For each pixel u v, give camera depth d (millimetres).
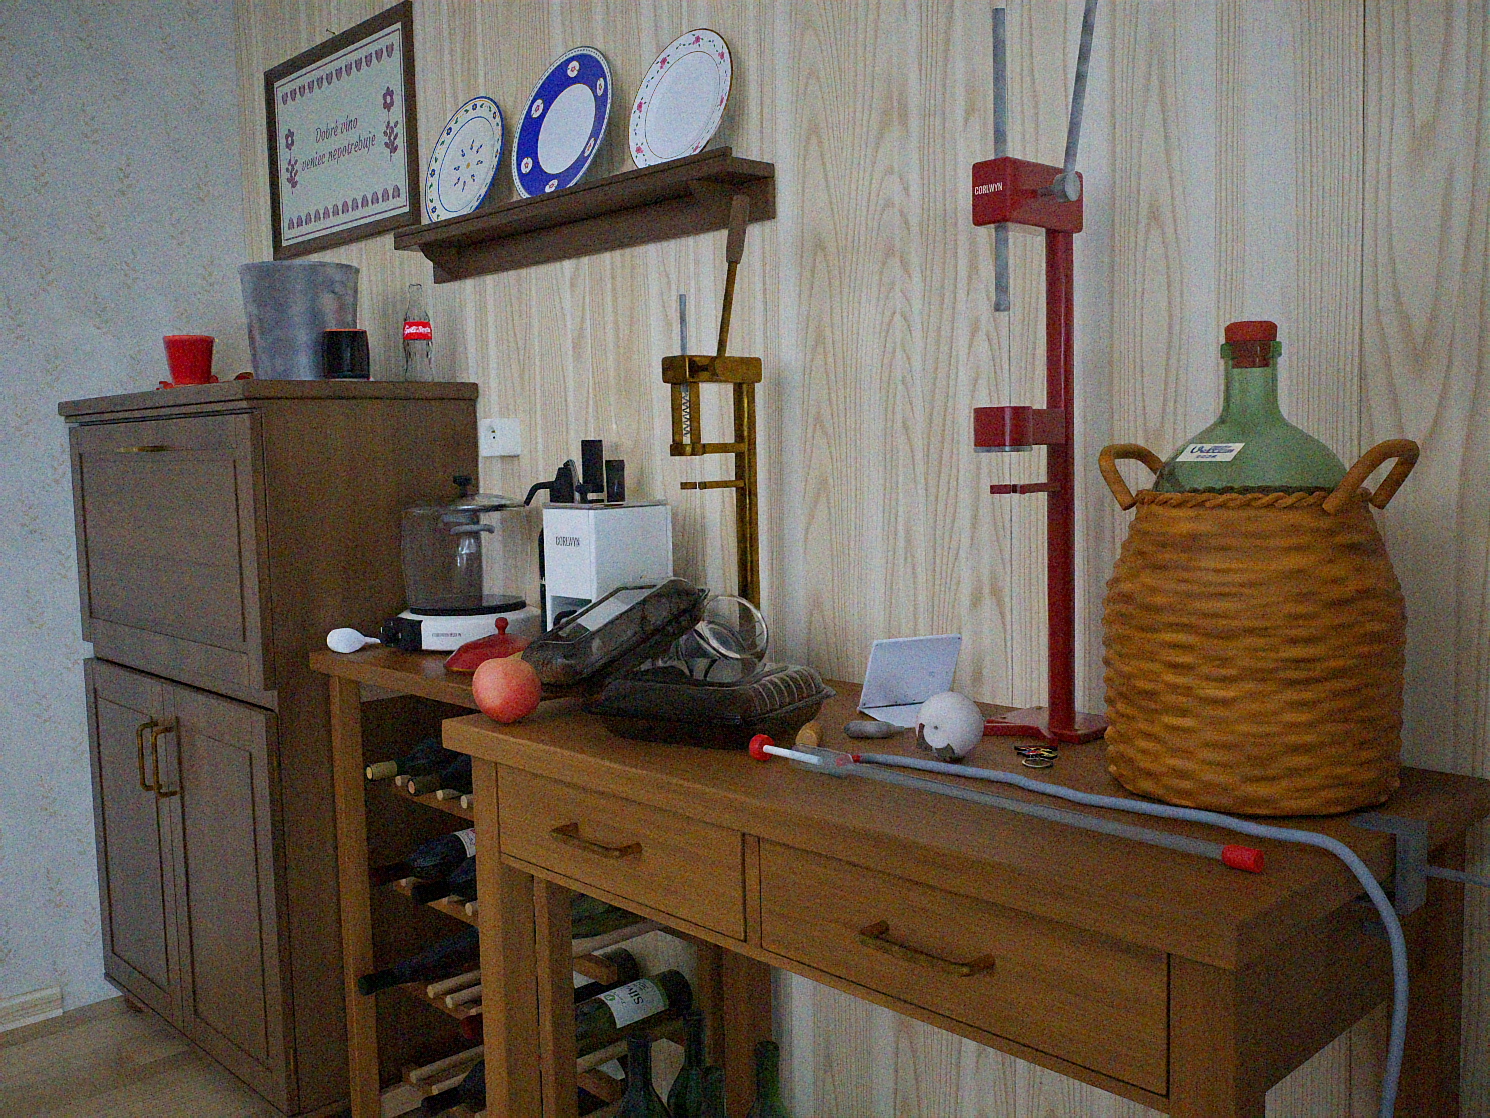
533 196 2079
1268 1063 994
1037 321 1540
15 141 2725
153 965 2639
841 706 1624
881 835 1103
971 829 1104
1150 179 1425
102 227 2848
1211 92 1368
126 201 2880
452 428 2374
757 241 1860
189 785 2425
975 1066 1688
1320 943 1049
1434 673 1253
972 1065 1692
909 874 1084
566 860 1491
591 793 1447
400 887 2262
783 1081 1951
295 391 2155
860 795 1218
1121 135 1445
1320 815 1118
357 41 2605
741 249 1696
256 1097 2307
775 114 1817
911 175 1657
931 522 1675
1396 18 1234
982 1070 1681
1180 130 1396
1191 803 1132
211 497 2256
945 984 1106
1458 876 1041
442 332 2474
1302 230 1312
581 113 2090
